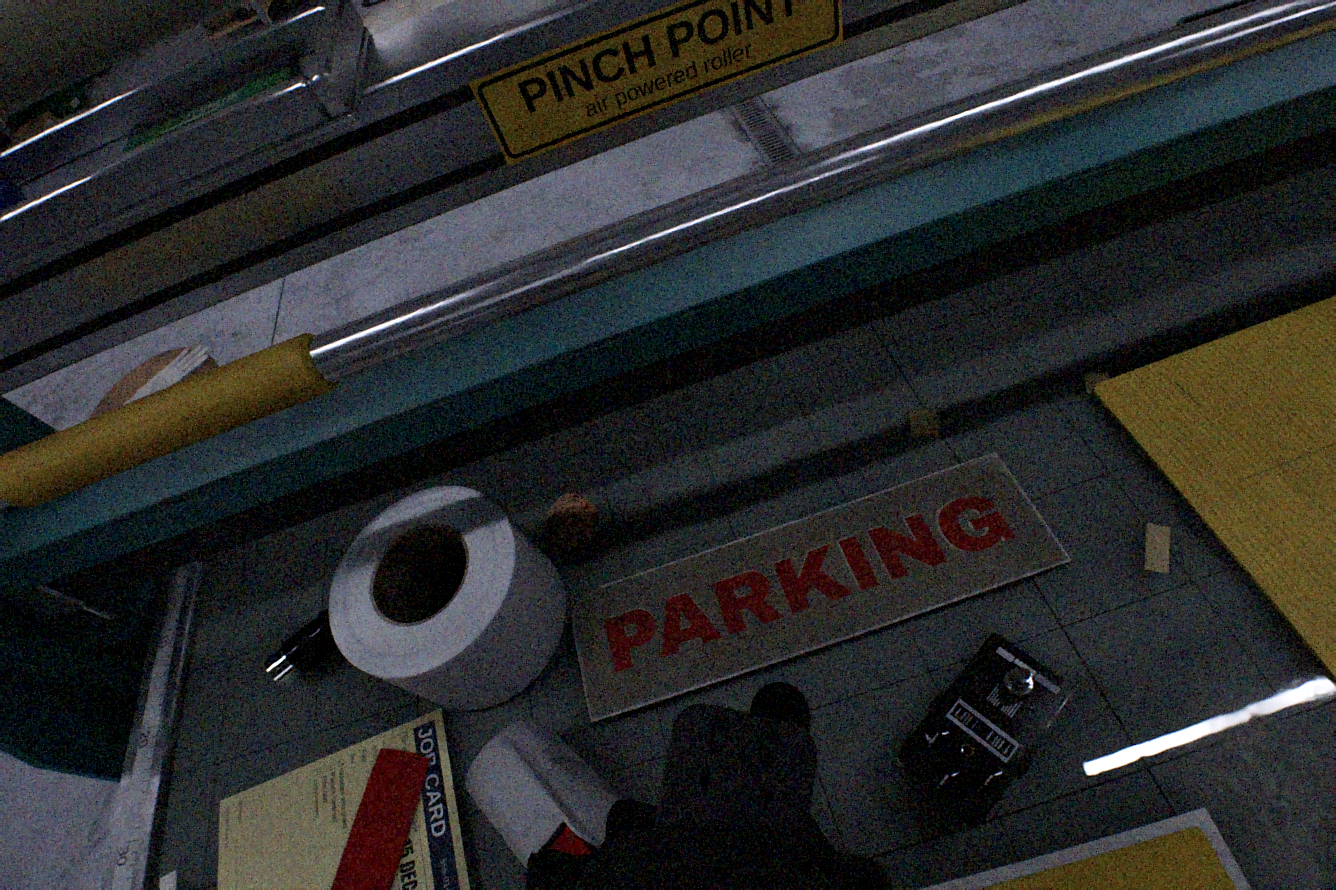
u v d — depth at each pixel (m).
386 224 0.386
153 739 0.590
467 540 0.495
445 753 0.517
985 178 0.457
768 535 0.545
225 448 0.500
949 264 0.500
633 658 0.512
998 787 0.384
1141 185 0.462
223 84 0.353
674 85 0.360
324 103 0.296
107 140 0.372
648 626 0.523
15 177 0.374
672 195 2.356
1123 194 0.466
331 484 0.535
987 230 0.464
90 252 0.355
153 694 0.618
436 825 0.487
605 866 0.160
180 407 0.331
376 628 0.472
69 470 0.339
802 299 0.477
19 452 0.342
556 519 0.574
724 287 0.460
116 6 0.333
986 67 2.332
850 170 0.312
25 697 0.572
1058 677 0.411
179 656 0.636
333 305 2.511
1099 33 2.289
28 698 0.574
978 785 0.388
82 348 0.400
